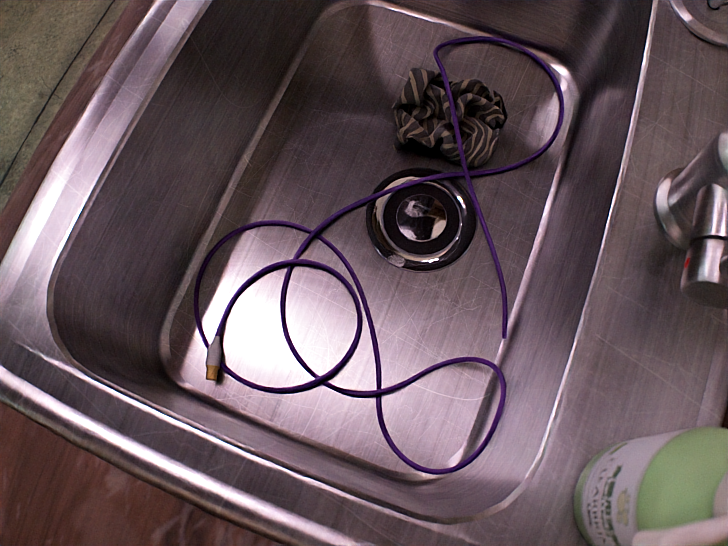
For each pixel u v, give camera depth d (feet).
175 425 1.057
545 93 1.866
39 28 4.936
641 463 0.782
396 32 1.934
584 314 1.121
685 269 0.968
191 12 1.324
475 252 1.712
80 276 1.232
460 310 1.663
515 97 1.860
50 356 1.092
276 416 1.582
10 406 1.068
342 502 1.018
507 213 1.746
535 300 1.537
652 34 1.308
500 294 1.676
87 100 1.267
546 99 1.859
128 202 1.321
